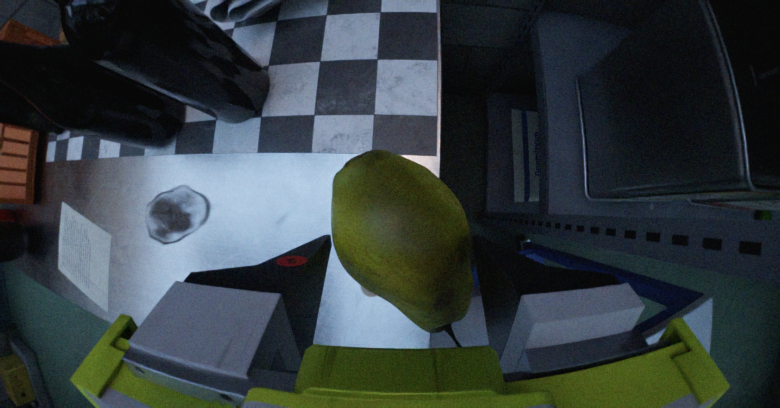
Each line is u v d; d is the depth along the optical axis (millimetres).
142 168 328
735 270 123
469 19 657
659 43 269
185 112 321
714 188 213
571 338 71
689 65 224
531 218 602
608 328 69
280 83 309
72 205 346
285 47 310
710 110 204
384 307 293
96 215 337
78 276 340
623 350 65
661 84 282
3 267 1513
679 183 268
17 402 1064
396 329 291
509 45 754
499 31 691
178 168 321
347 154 301
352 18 304
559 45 533
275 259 108
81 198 343
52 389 1450
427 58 295
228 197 312
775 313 903
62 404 1431
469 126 1178
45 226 357
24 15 338
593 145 484
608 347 67
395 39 299
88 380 51
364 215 115
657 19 260
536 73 569
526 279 88
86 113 187
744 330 952
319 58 306
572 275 87
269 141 307
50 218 355
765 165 156
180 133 320
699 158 230
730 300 988
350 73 302
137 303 324
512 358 79
